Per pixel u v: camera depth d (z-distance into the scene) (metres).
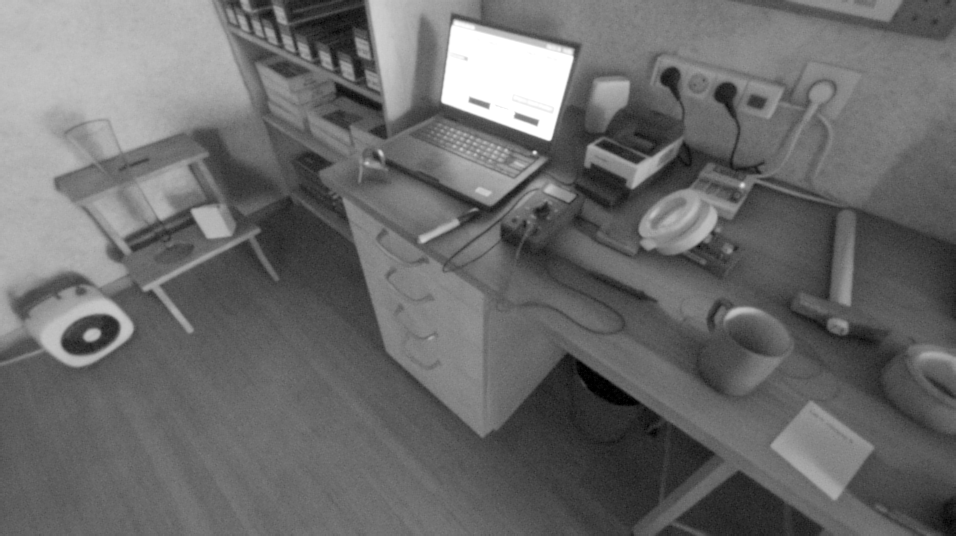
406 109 1.150
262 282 1.727
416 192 0.879
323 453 1.256
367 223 0.967
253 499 1.170
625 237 0.763
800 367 0.596
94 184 1.341
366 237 1.015
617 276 0.716
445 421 1.325
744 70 0.851
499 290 0.693
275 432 1.300
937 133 0.715
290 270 1.774
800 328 0.642
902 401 0.546
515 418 1.332
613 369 0.594
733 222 0.814
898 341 0.626
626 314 0.660
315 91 1.584
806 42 0.766
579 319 0.653
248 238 1.622
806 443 0.522
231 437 1.289
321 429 1.306
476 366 0.983
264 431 1.302
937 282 0.708
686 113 0.971
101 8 1.278
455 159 0.931
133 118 1.462
